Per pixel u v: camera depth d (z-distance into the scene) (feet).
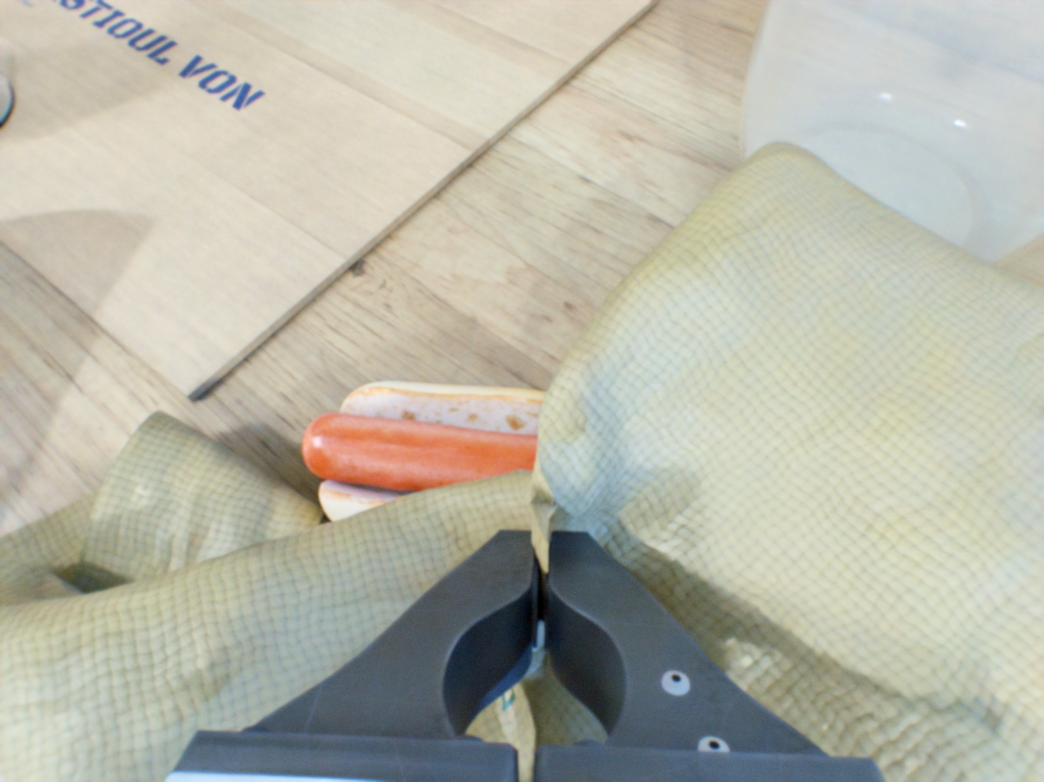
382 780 0.256
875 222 0.531
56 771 0.390
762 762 0.262
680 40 1.053
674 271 0.483
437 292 0.801
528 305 0.788
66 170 0.902
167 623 0.432
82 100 0.979
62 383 0.744
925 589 0.422
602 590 0.415
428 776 0.257
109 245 0.830
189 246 0.826
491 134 0.923
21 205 0.869
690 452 0.498
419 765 0.261
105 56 1.034
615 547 0.515
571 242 0.838
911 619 0.420
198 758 0.265
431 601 0.405
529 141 0.937
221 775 0.258
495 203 0.876
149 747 0.400
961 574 0.419
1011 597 0.410
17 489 0.679
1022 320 0.493
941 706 0.401
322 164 0.898
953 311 0.490
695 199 0.873
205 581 0.453
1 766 0.395
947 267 0.516
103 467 0.690
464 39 1.039
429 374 0.741
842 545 0.448
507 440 0.572
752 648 0.454
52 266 0.814
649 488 0.508
